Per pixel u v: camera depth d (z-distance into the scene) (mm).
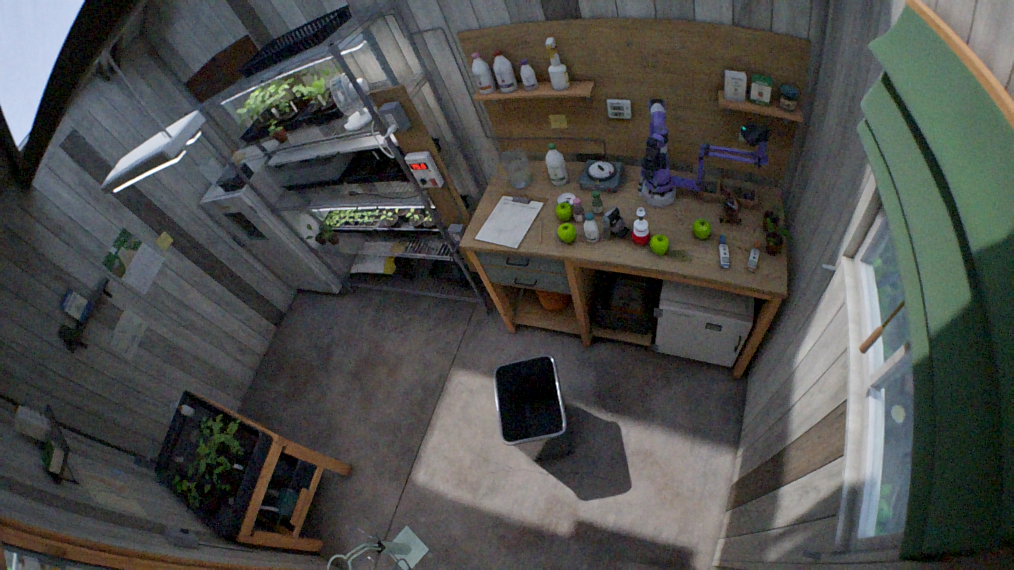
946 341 321
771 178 1489
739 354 2137
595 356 2401
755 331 1676
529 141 1856
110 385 2022
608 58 1295
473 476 2330
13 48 493
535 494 2189
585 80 1430
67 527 871
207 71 1369
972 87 192
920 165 372
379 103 1368
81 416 1834
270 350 3260
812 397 1024
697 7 961
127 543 1094
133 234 1971
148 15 1301
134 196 1895
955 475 264
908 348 555
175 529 1416
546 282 1961
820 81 942
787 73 1008
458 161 2166
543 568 2018
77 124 1343
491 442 2380
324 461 2329
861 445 703
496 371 1979
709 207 1556
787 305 1457
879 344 736
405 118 1399
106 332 1941
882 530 1155
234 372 2997
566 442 1983
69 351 1708
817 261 1109
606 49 1259
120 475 1712
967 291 286
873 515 614
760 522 1239
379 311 3034
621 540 1962
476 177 2204
